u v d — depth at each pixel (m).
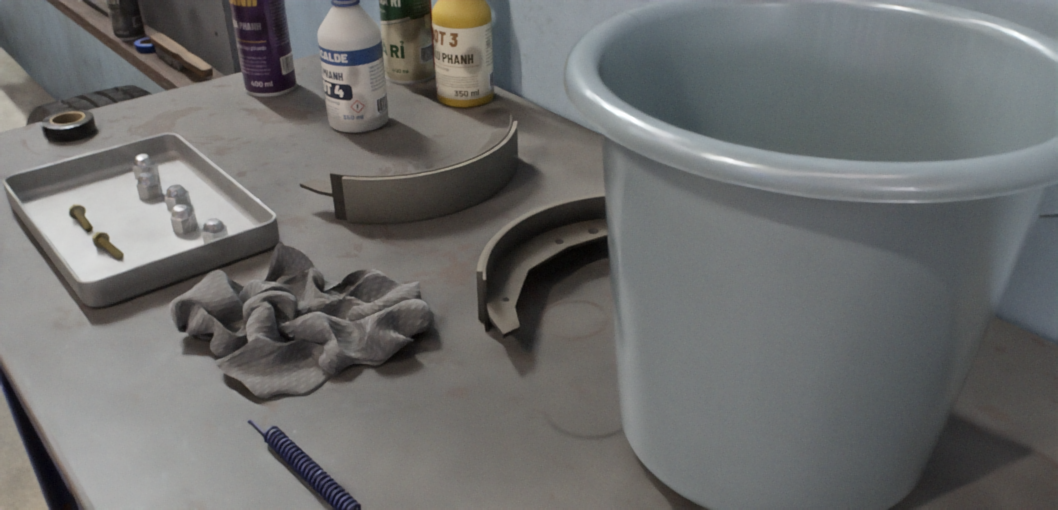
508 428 0.681
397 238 0.910
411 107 1.180
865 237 0.451
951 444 0.659
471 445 0.666
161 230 0.922
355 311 0.765
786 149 0.687
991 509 0.608
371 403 0.706
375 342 0.735
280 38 1.188
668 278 0.520
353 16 1.059
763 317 0.494
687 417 0.566
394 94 1.217
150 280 0.830
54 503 1.369
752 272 0.480
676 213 0.491
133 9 2.100
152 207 0.962
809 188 0.421
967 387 0.710
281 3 1.175
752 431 0.543
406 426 0.684
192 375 0.738
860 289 0.470
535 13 1.138
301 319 0.743
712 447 0.566
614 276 0.586
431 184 0.921
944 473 0.636
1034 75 0.552
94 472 0.650
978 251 0.470
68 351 0.767
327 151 1.076
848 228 0.449
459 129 1.121
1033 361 0.735
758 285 0.483
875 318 0.481
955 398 0.565
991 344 0.754
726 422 0.548
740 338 0.508
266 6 1.159
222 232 0.887
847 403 0.518
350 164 1.047
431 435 0.676
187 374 0.739
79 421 0.694
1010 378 0.718
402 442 0.670
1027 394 0.702
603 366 0.739
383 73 1.106
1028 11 0.693
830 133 0.673
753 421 0.538
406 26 1.203
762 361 0.511
